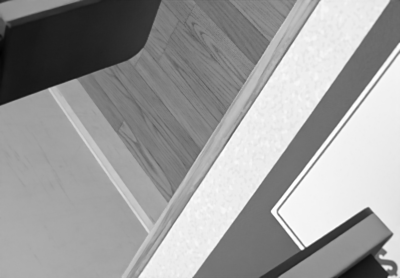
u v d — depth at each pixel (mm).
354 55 245
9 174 1464
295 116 269
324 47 257
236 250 291
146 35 162
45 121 1648
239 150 290
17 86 145
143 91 1639
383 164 238
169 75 1575
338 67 254
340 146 249
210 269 302
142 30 160
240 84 1434
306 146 262
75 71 155
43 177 1505
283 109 272
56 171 1538
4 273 1266
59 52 146
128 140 1689
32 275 1293
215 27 1469
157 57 1598
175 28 1551
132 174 1630
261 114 280
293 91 268
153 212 1564
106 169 1611
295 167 267
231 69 1448
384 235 124
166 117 1592
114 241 1460
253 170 285
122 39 157
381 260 241
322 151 255
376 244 123
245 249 287
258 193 280
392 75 233
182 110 1555
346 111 249
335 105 252
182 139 1562
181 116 1559
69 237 1410
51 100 1719
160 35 1586
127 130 1689
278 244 275
